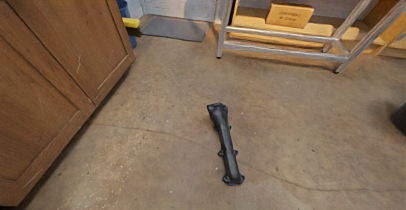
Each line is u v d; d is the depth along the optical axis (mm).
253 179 668
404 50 1260
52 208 583
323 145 779
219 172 682
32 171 549
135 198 611
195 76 1077
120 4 1141
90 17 665
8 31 419
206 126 827
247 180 665
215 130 809
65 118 642
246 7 1594
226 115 810
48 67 534
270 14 1294
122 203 599
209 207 600
